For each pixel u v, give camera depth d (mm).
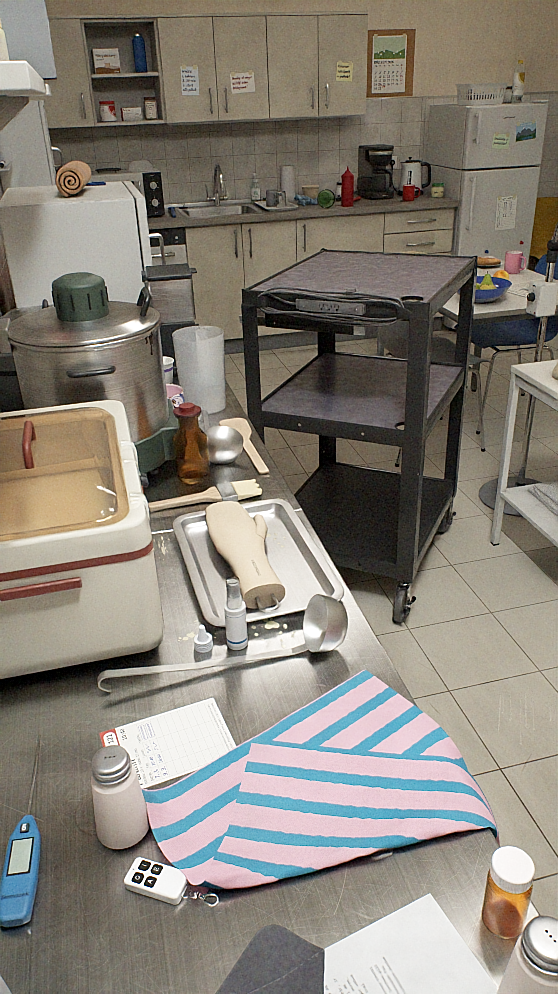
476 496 3223
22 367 1405
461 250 5031
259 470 1532
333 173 5190
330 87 4630
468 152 4738
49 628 966
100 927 707
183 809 820
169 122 4492
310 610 1063
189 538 1313
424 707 2141
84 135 4697
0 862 771
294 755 880
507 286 3172
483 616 2497
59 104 4305
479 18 4981
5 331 1398
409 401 2136
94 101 4610
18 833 780
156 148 4835
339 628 999
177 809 819
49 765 881
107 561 942
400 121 5144
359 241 4881
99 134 4716
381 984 654
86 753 896
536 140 4814
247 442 1657
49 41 1069
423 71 5044
